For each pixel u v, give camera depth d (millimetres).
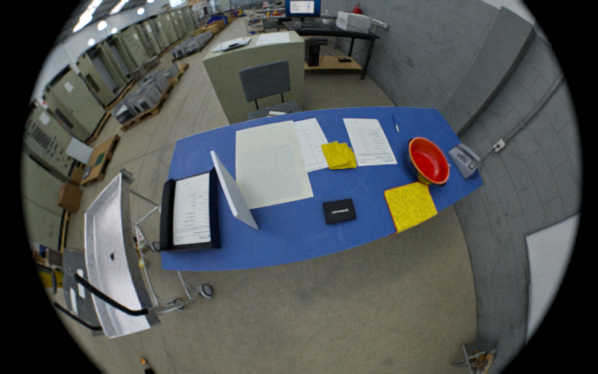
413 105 1677
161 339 596
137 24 2443
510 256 479
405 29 1226
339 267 1092
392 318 844
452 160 687
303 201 583
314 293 997
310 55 1943
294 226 539
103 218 511
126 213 522
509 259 481
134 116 1839
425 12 813
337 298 973
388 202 575
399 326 794
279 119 781
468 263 964
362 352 710
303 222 546
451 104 1011
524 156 415
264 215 556
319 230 533
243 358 675
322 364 673
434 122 837
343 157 651
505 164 622
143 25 2592
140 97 1635
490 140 749
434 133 783
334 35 1607
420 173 549
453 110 1010
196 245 485
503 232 618
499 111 581
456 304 774
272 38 1111
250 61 1108
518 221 468
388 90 2078
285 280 1045
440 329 679
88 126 1617
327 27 1599
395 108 866
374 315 879
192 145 710
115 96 2519
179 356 547
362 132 747
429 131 787
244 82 974
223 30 5259
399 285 984
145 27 2774
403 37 1332
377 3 1363
